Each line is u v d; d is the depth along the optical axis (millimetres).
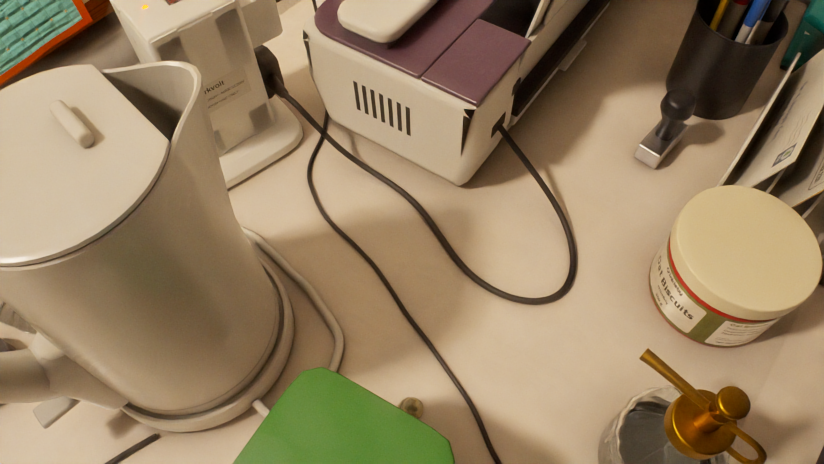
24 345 478
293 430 326
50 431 439
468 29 489
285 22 687
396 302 492
